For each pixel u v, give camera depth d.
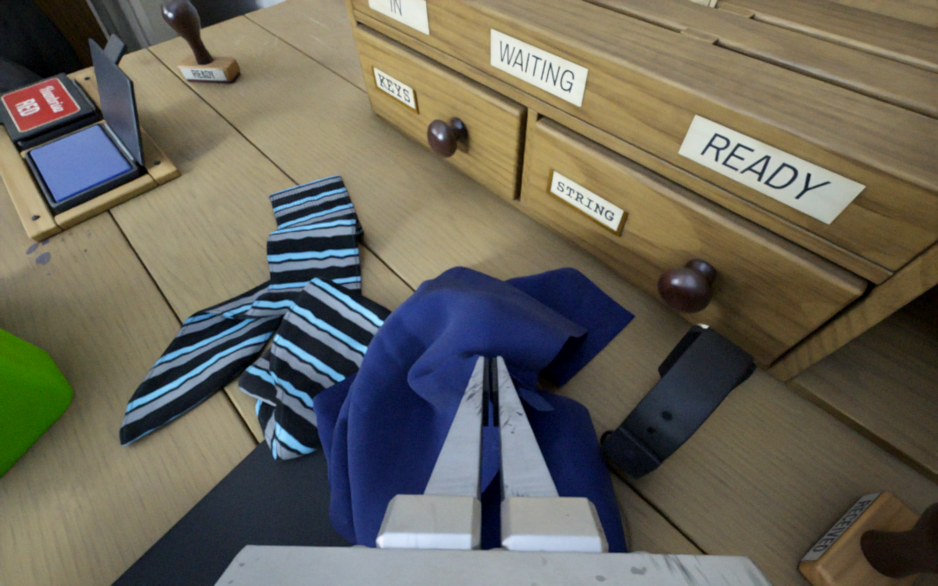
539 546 0.063
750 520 0.198
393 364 0.204
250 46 0.500
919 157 0.148
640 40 0.205
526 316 0.180
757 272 0.200
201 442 0.227
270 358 0.243
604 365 0.247
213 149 0.382
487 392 0.138
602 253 0.274
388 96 0.352
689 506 0.202
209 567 0.189
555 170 0.260
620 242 0.256
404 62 0.309
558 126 0.245
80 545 0.200
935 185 0.140
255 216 0.329
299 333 0.255
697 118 0.183
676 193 0.209
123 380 0.250
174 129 0.403
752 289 0.208
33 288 0.293
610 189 0.237
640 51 0.198
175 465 0.220
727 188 0.193
